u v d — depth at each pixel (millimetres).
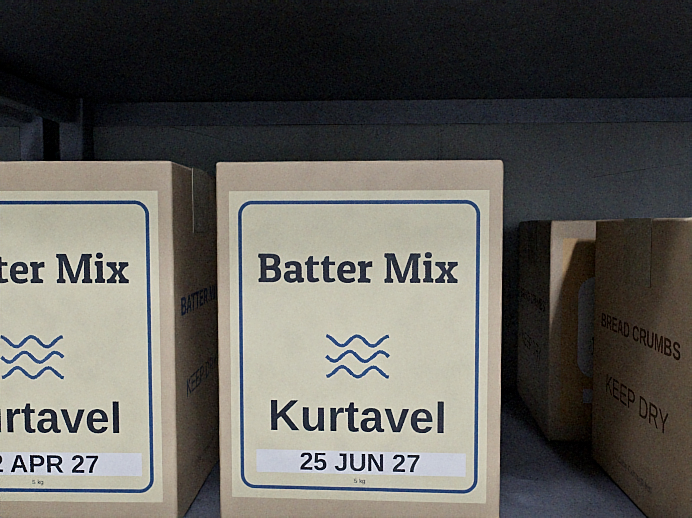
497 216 406
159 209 409
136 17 463
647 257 434
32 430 419
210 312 514
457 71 627
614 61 589
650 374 429
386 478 420
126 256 411
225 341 422
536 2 433
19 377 417
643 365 441
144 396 415
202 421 488
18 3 433
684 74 641
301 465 423
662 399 411
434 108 767
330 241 414
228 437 426
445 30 495
